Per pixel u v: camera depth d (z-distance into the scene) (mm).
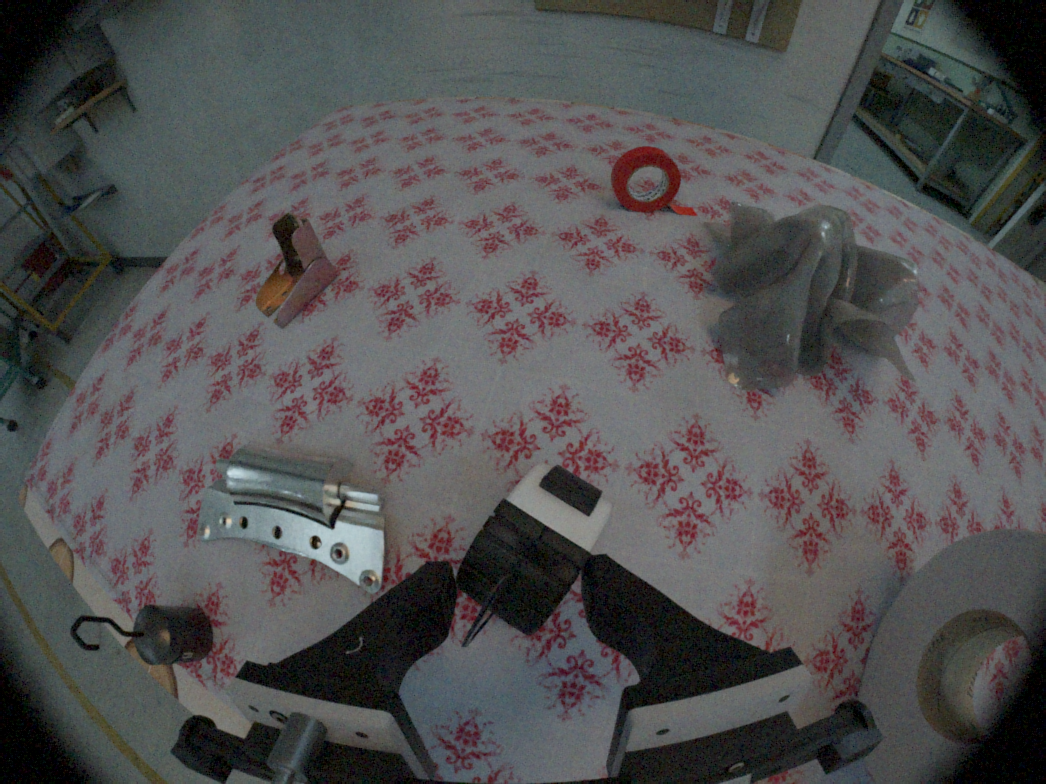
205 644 142
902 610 123
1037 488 151
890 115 2590
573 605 166
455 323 256
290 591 169
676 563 173
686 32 445
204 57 572
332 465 182
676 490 193
